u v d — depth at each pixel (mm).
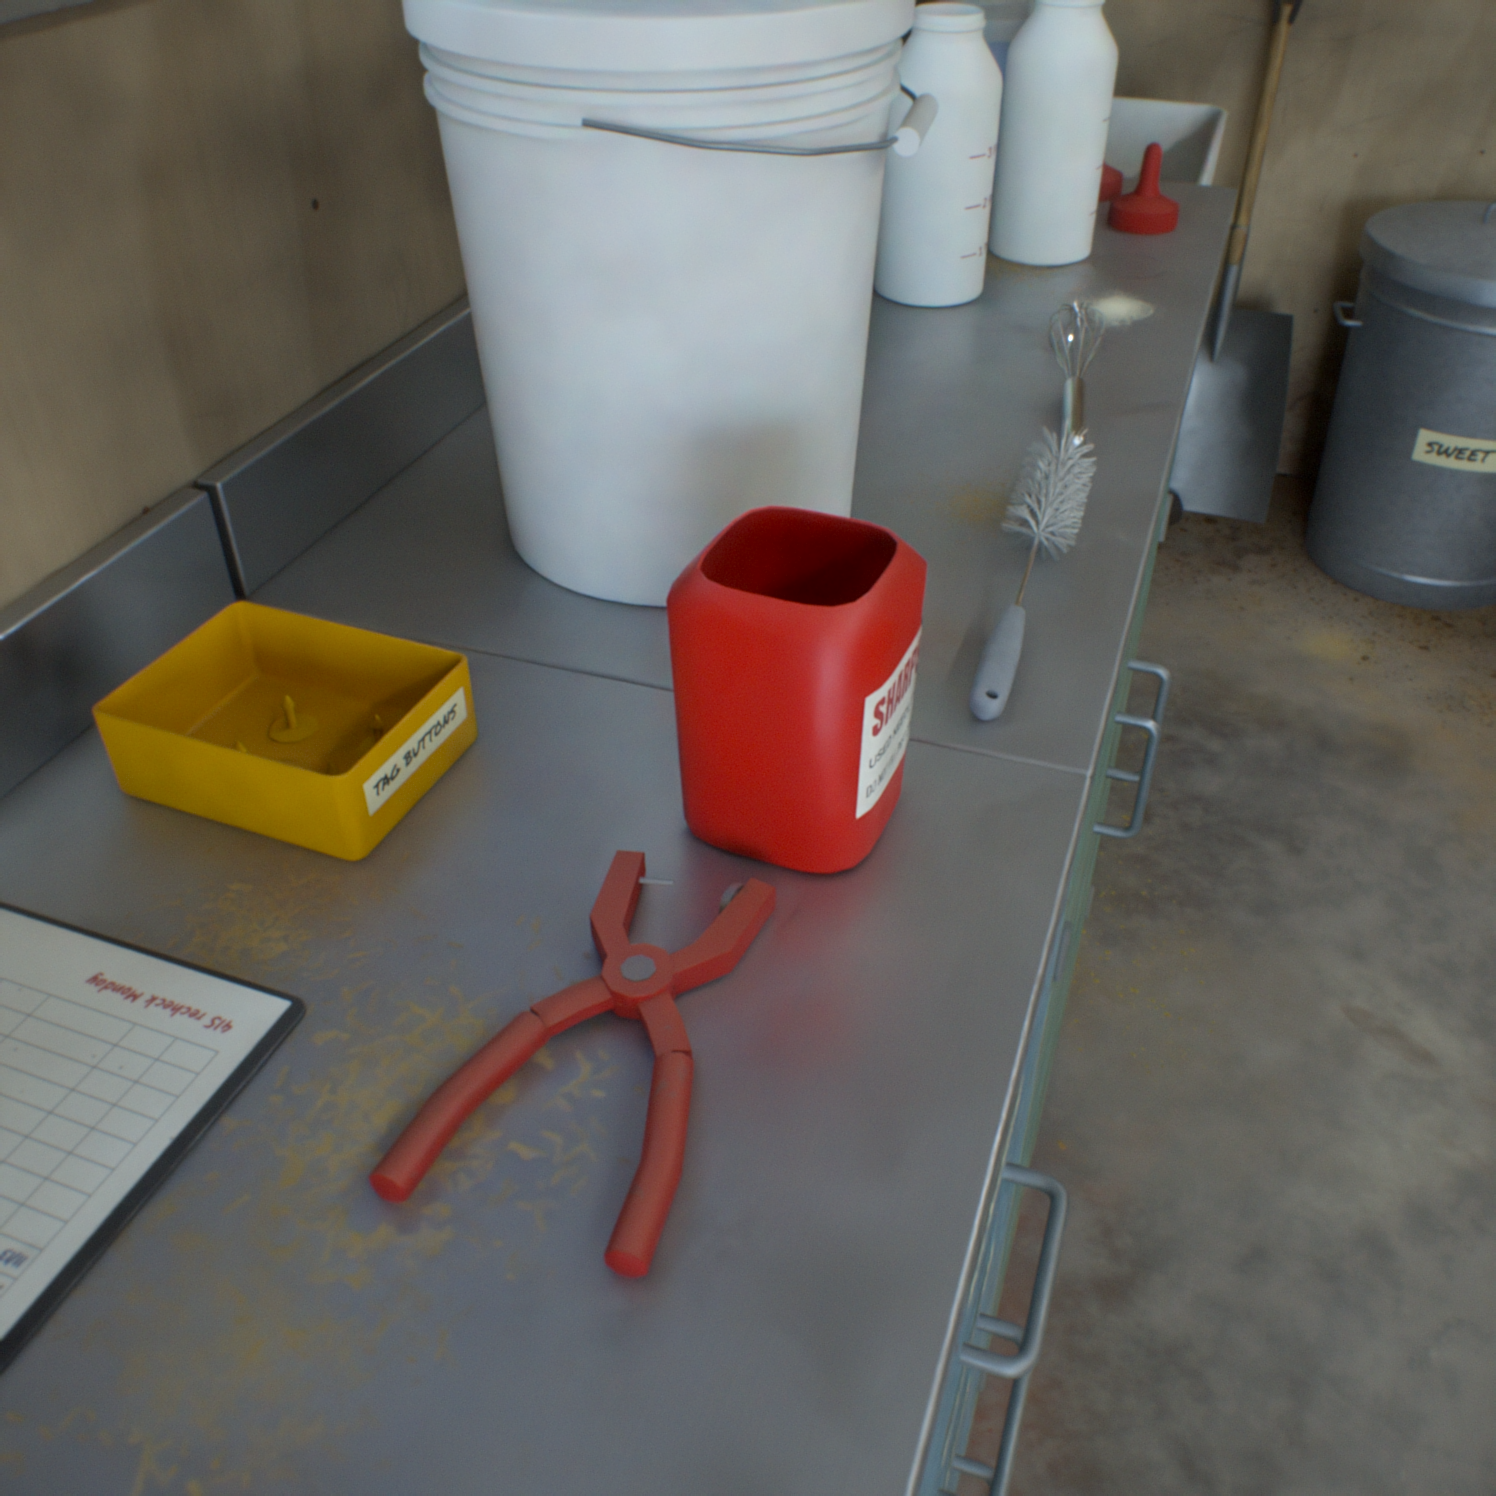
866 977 705
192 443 941
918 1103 642
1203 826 2182
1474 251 2377
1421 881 2084
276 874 763
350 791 743
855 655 673
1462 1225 1619
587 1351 546
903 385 1299
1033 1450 1410
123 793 818
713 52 749
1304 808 2218
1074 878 941
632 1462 512
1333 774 2288
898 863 773
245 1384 535
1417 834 2169
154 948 719
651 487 922
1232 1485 1384
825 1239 586
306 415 1025
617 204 806
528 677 915
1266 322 2804
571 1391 533
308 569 1025
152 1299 563
